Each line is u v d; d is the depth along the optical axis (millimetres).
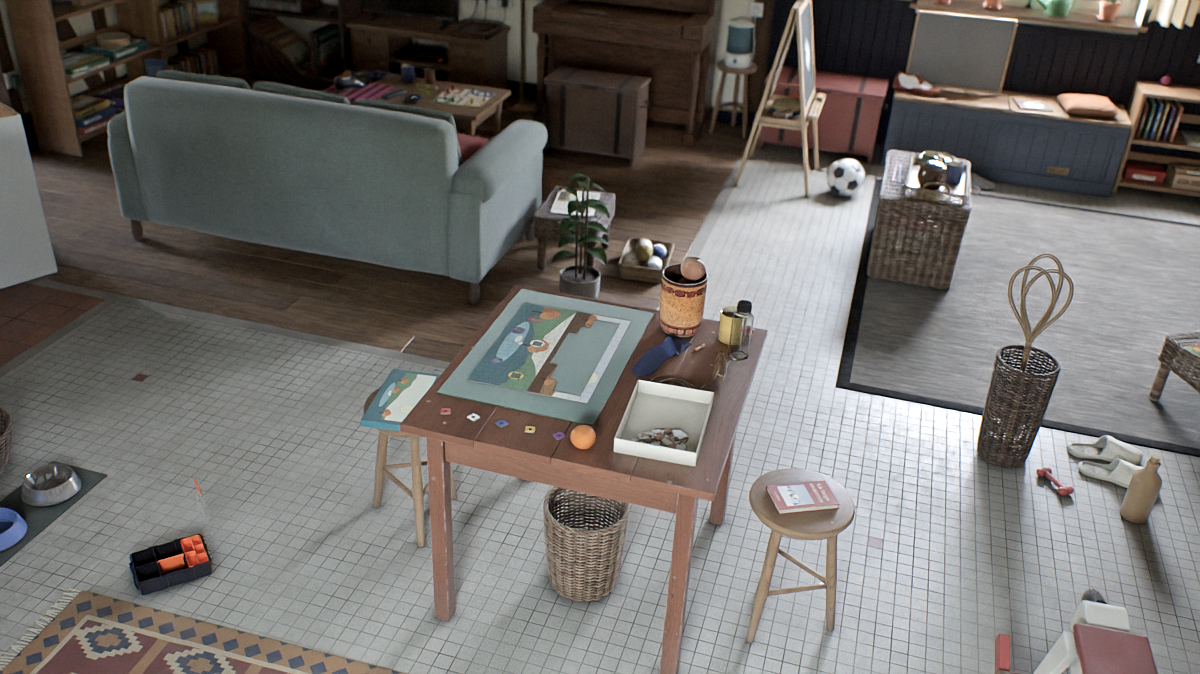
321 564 3284
